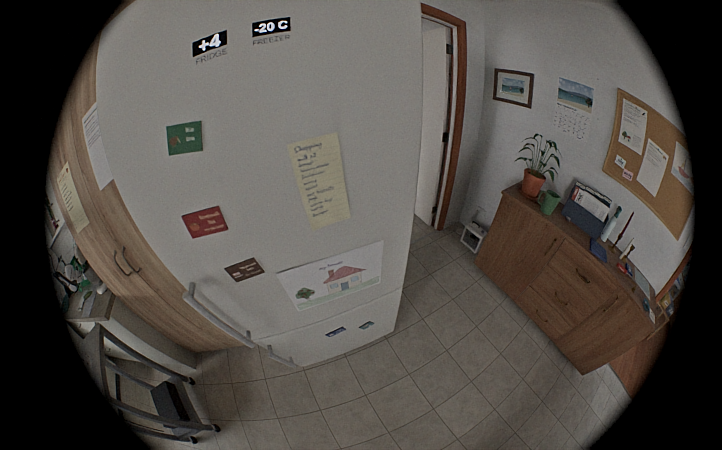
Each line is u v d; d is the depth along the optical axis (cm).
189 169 21.2
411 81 31.1
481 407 56.7
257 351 95.0
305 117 27.2
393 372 89.1
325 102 27.2
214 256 30.8
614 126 34.7
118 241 25.8
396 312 89.4
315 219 38.0
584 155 65.5
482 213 170.9
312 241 41.0
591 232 59.9
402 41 25.5
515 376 66.6
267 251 36.8
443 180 167.3
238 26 13.5
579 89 49.6
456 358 90.9
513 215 102.8
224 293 36.3
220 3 9.0
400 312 126.0
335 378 86.0
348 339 84.7
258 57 18.3
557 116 75.4
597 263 46.3
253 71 19.2
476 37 92.1
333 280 51.4
